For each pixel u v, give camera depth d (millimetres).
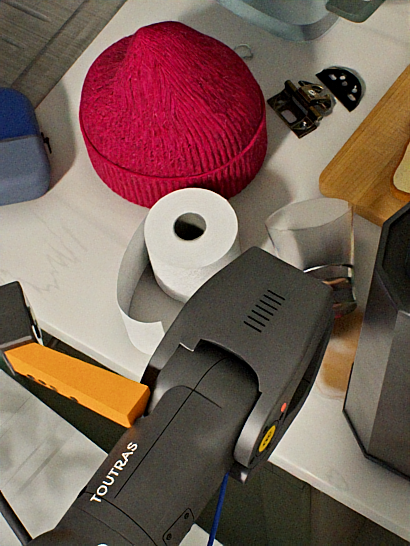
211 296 666
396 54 1182
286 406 663
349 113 1149
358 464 967
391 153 1097
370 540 1707
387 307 755
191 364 650
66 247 1098
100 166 1097
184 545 926
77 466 967
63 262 1090
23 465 971
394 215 768
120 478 621
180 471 624
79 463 968
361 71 1174
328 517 1331
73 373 648
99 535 605
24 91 1194
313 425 988
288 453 977
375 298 774
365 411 910
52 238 1104
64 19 1248
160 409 640
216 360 655
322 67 1181
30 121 1115
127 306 1050
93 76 1065
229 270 675
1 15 1258
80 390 643
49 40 1235
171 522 620
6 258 1097
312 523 1306
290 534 1325
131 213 1111
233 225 1013
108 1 1247
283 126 1148
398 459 928
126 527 608
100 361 1060
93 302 1066
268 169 1124
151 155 1036
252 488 1285
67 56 1211
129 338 1044
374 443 930
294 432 986
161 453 625
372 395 871
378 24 1203
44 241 1104
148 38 987
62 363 651
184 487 624
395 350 780
